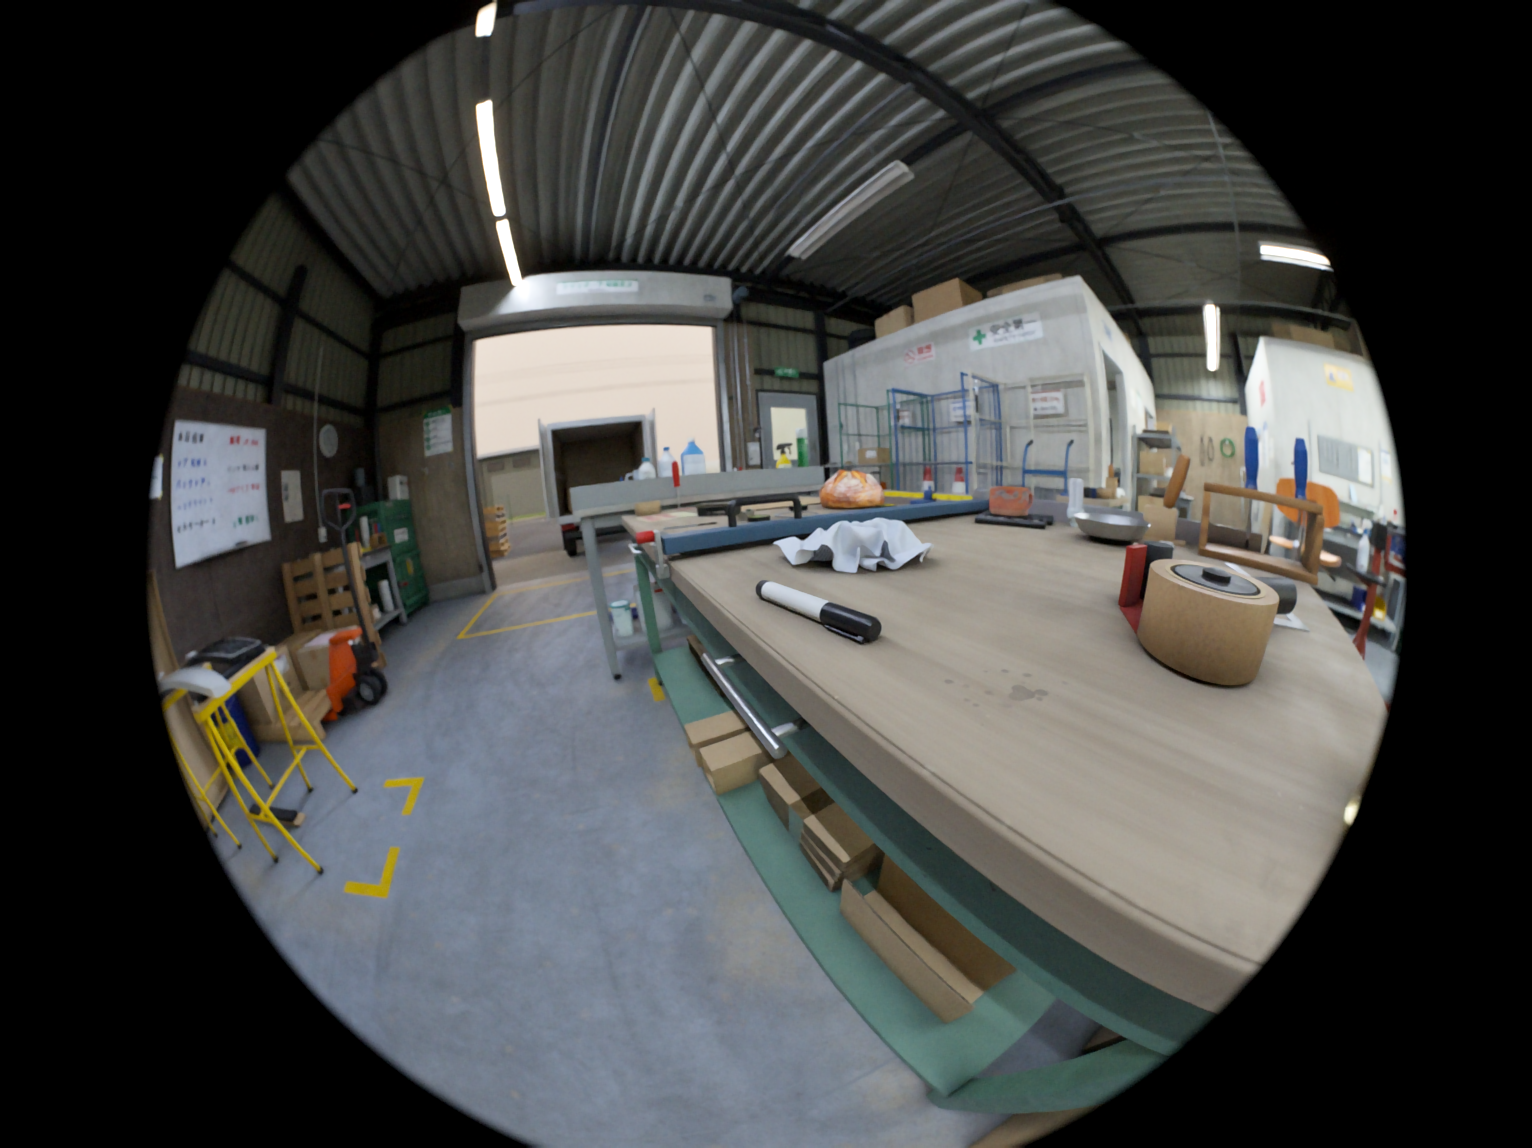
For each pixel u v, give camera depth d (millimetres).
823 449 5242
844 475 1116
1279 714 57
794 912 487
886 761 144
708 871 727
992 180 1841
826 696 185
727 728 934
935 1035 204
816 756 271
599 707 1460
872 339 4205
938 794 116
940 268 3816
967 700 163
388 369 2383
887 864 480
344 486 1950
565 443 6033
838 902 500
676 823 882
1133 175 881
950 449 3358
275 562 977
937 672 192
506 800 871
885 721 157
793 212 2804
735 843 818
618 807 925
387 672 1558
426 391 2742
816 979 435
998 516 704
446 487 3024
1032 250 2853
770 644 247
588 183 1879
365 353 2007
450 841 640
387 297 1970
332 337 1347
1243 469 2382
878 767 149
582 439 6015
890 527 478
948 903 146
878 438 4144
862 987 323
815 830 569
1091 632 205
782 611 306
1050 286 1925
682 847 799
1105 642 188
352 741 875
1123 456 2569
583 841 779
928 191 2281
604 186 1957
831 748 247
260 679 547
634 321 3556
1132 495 2774
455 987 218
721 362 4130
